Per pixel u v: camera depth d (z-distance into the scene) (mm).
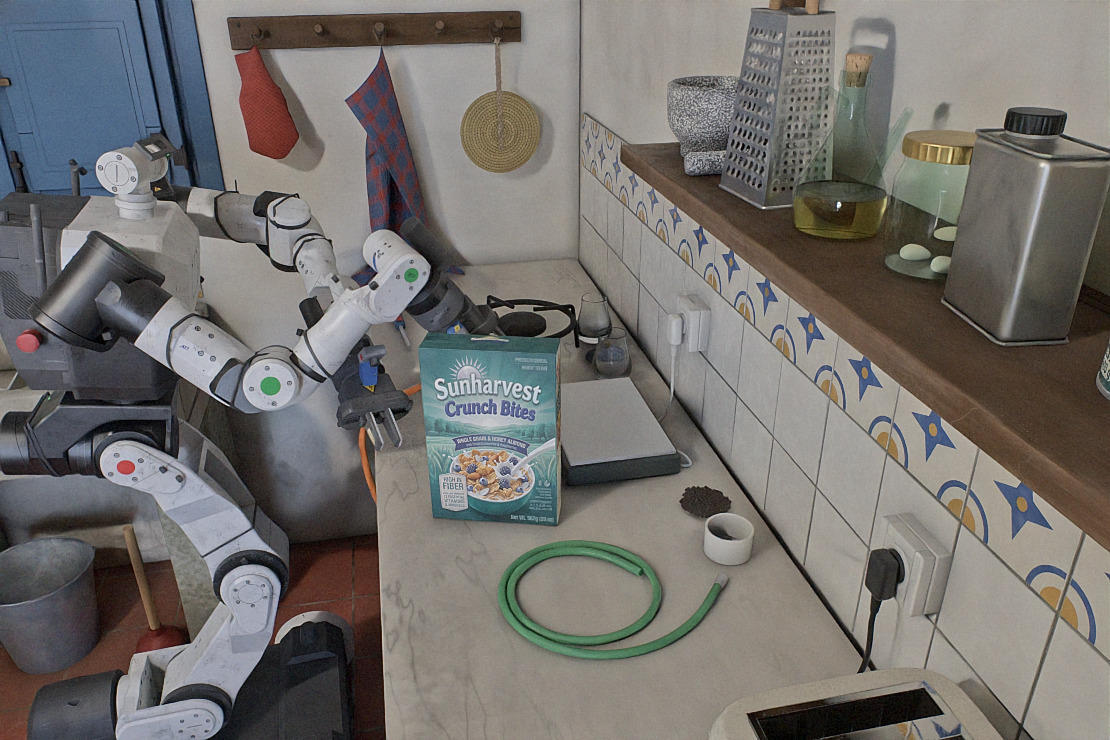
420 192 2283
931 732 754
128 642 2370
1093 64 672
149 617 2262
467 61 2240
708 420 1578
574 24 2256
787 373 1240
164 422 1566
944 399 543
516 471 1308
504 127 2262
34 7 1941
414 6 2157
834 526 1146
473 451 1301
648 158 1126
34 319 1184
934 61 862
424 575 1243
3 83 1983
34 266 1310
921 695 804
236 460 2545
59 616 2200
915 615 929
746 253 821
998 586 831
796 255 766
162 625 2295
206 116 2156
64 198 1436
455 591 1211
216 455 1677
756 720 768
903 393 958
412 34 2162
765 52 875
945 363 565
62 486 2514
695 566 1257
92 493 2543
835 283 702
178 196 1581
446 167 2349
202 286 2348
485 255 2480
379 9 2144
